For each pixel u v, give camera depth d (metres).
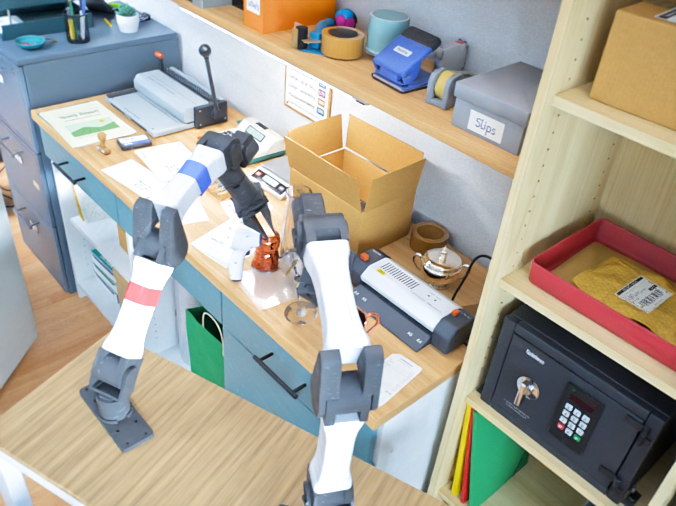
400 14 1.650
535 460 1.833
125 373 1.301
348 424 0.988
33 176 2.594
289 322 1.570
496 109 1.305
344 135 2.087
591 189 1.398
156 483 1.260
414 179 1.770
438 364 1.501
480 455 1.610
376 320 1.492
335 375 0.913
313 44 1.689
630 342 1.180
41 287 2.890
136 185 1.993
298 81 2.149
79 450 1.303
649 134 0.986
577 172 1.303
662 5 1.036
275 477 1.293
